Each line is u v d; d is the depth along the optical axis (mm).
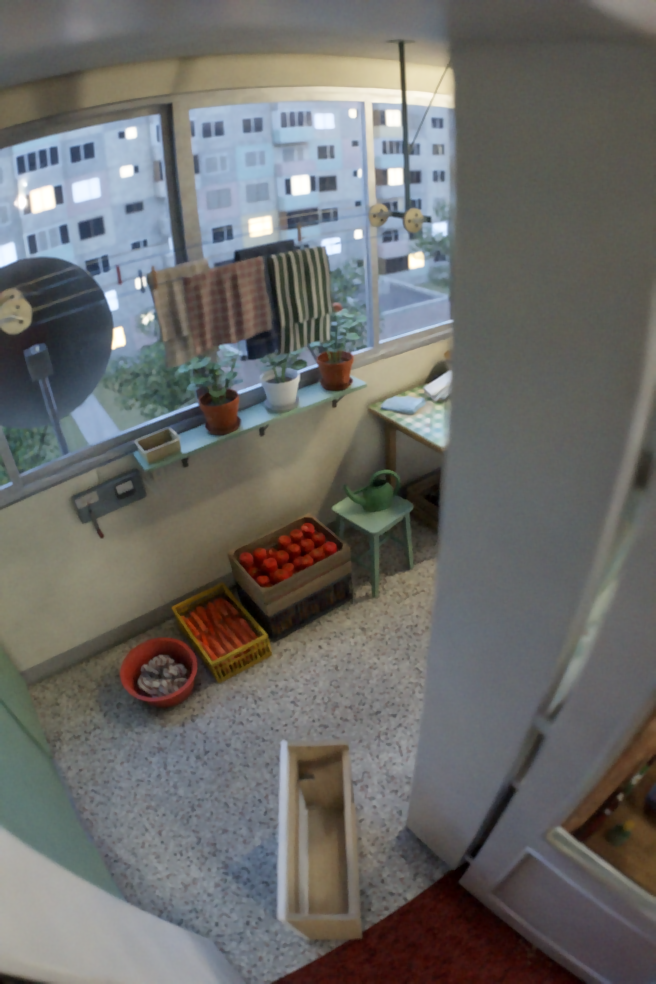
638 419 573
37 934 431
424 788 1482
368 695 2358
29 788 1385
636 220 452
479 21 373
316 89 1954
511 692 938
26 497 2007
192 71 1603
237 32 1294
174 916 1448
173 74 1568
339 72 1946
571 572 719
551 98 452
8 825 977
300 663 2525
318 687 2406
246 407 2525
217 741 2162
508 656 907
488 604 902
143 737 2158
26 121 1340
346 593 2891
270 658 2553
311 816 1846
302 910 1398
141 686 2306
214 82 1679
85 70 1362
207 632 2565
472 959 1283
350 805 1390
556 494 694
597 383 578
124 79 1471
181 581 2707
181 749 2118
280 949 1361
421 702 2309
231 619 2655
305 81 1887
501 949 1302
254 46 1553
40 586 2194
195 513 2586
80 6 221
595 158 453
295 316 1801
